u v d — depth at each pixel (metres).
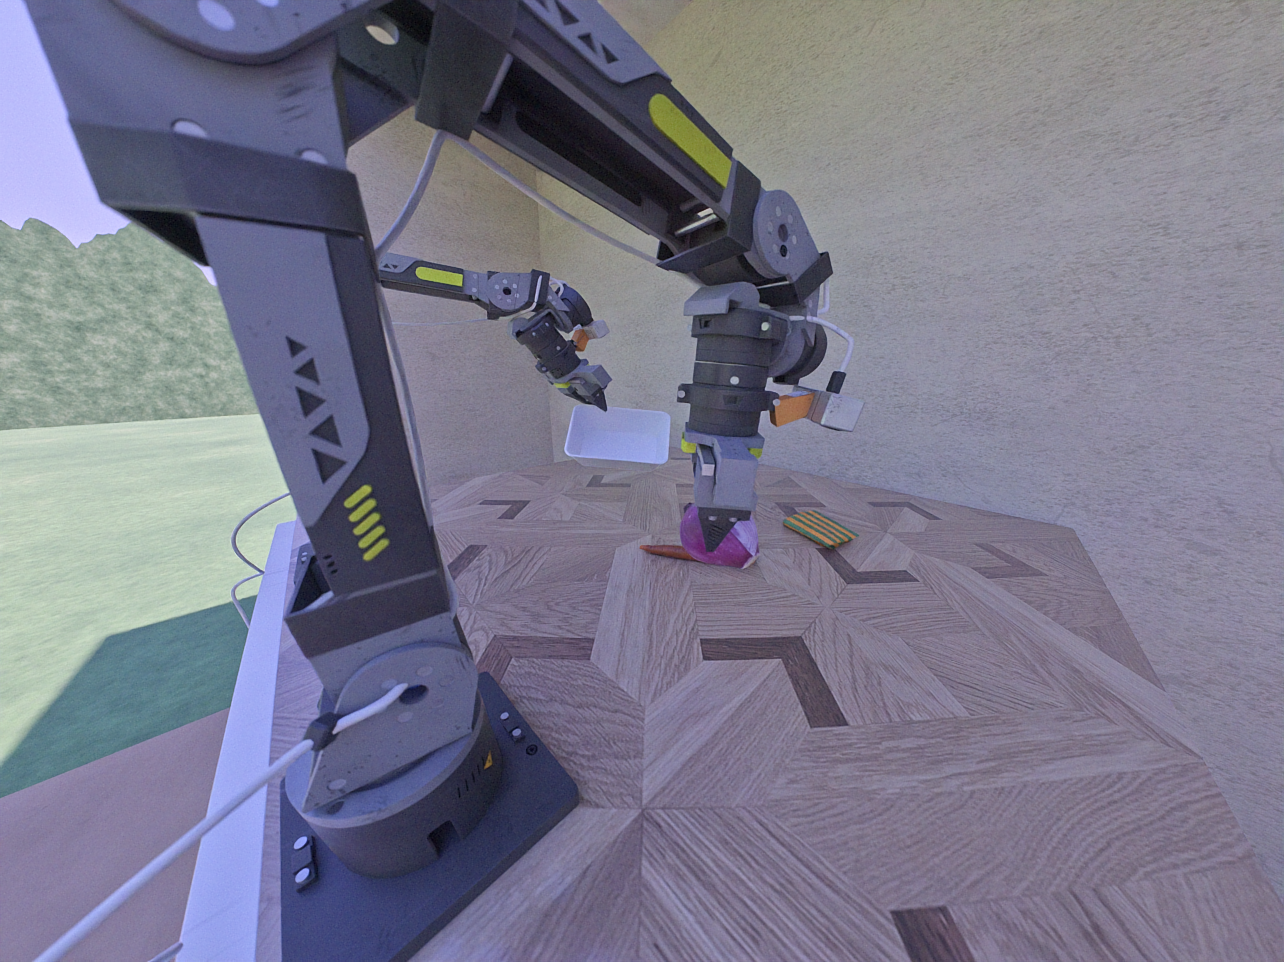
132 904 0.576
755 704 0.277
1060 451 0.631
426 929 0.136
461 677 0.157
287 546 0.526
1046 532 0.595
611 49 0.119
